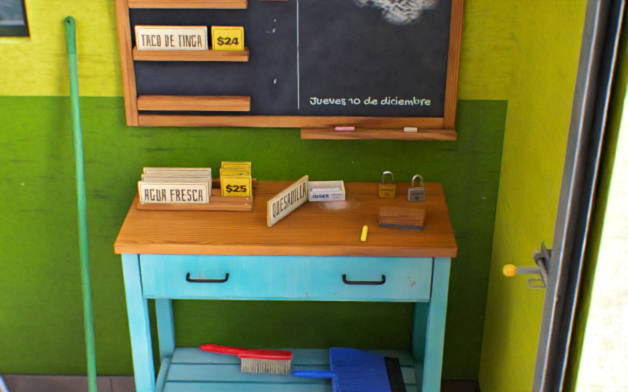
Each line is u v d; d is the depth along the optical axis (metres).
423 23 2.295
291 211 2.353
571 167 1.531
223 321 2.758
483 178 2.520
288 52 2.336
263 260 2.220
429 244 2.202
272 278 2.244
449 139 2.381
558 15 1.888
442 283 2.246
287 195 2.315
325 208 2.374
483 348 2.750
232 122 2.419
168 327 2.710
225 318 2.752
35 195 2.570
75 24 2.326
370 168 2.512
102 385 2.870
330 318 2.746
